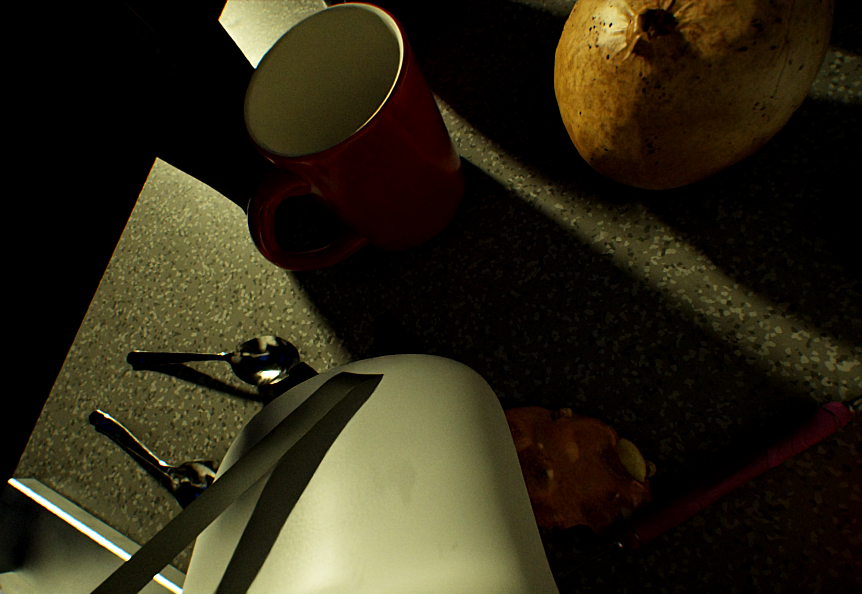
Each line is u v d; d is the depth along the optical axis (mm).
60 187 1540
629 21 175
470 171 277
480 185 272
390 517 72
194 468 268
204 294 315
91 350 333
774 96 168
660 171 194
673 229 229
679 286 220
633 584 191
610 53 182
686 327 214
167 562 69
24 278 1751
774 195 219
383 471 78
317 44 227
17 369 1729
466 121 289
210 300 312
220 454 273
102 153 1976
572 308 233
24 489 292
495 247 257
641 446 205
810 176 216
